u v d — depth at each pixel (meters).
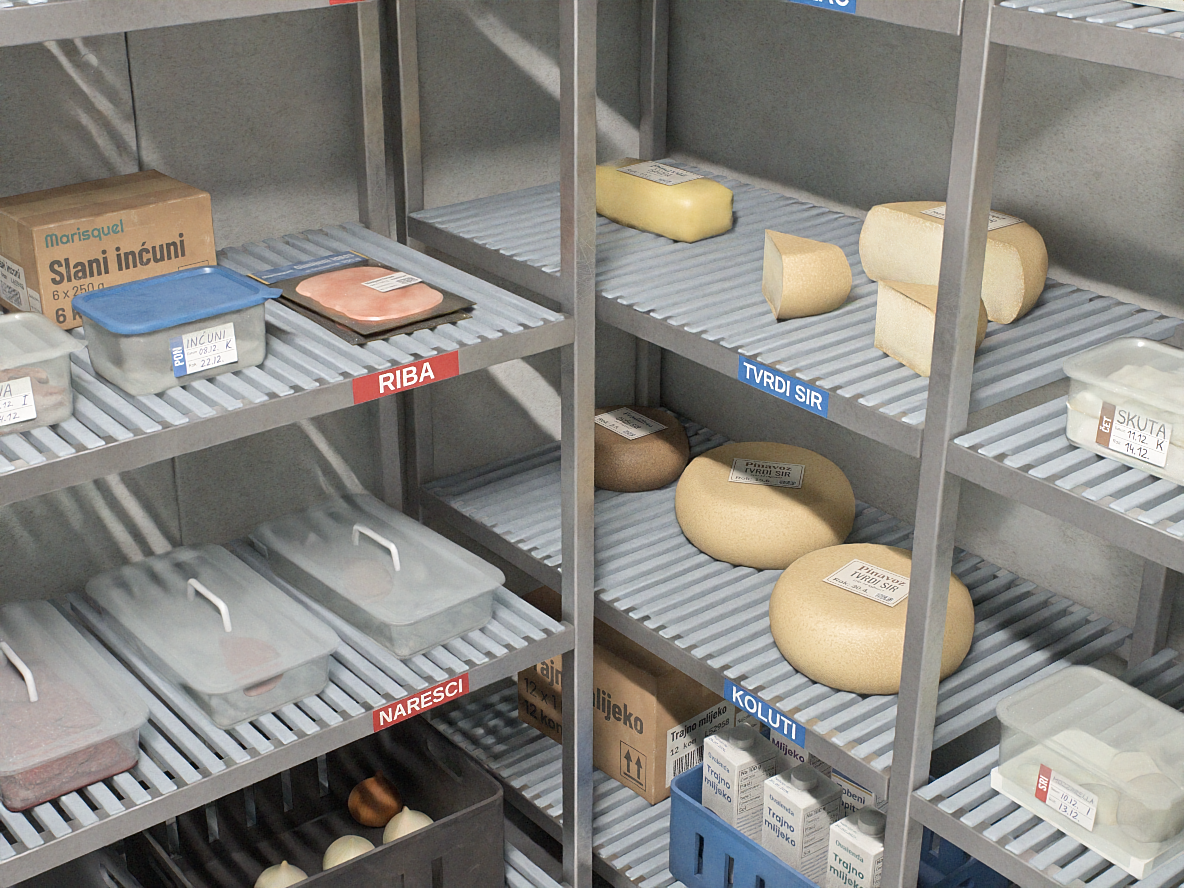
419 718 2.237
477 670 1.935
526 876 2.221
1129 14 1.335
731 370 1.768
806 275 1.803
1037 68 1.940
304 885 1.931
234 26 1.994
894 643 1.837
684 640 1.984
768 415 2.469
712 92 2.380
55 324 1.778
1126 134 1.870
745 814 2.142
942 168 2.089
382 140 2.120
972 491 2.192
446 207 2.218
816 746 1.822
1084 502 1.447
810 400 1.684
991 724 2.277
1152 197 1.865
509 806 2.596
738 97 2.341
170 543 2.178
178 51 1.959
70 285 1.774
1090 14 1.347
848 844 1.970
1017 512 2.141
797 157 2.282
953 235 1.484
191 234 1.851
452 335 1.792
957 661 1.884
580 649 2.038
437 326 1.813
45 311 1.766
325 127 2.119
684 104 2.433
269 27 2.023
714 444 2.496
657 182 2.095
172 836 2.274
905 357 1.713
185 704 1.853
